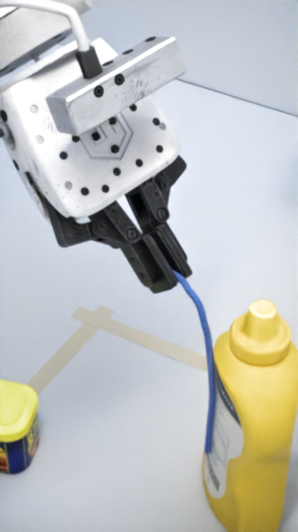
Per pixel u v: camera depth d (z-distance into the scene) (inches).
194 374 37.59
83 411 36.25
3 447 33.34
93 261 42.13
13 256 42.32
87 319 39.65
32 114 29.30
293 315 39.85
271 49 48.76
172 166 31.65
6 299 40.45
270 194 45.41
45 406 36.41
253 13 48.25
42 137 29.31
